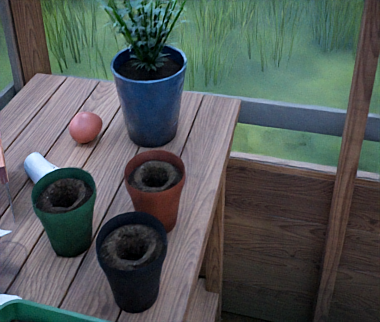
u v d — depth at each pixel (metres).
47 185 0.825
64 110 1.175
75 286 0.768
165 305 0.740
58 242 0.791
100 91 1.243
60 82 1.283
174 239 0.845
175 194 0.800
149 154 0.870
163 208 0.807
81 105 1.194
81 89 1.252
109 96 1.223
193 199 0.925
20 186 0.957
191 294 0.780
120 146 1.058
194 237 0.849
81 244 0.807
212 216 1.005
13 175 0.984
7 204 0.917
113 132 1.100
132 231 0.733
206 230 0.866
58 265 0.802
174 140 1.074
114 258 0.690
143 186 0.812
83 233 0.797
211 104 1.189
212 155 1.030
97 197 0.931
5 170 0.820
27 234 0.856
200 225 0.871
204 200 0.922
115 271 0.662
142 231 0.730
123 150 1.047
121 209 0.905
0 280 0.777
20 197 0.932
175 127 1.061
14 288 0.765
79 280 0.777
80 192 0.803
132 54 1.072
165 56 1.082
